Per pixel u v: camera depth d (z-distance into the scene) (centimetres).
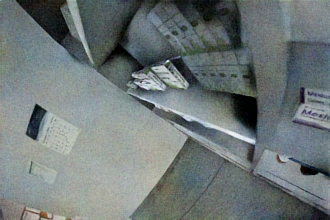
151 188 133.4
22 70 39.4
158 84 38.2
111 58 69.4
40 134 55.2
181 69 39.4
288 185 26.6
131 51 70.4
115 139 90.9
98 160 86.1
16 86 38.8
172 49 45.4
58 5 24.3
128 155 101.6
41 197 56.5
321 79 5.9
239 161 55.2
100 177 90.2
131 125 96.0
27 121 48.0
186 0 8.8
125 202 115.5
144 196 130.9
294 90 9.9
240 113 16.4
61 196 69.4
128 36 53.6
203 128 52.5
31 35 36.3
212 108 21.5
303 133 7.2
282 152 8.8
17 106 41.6
